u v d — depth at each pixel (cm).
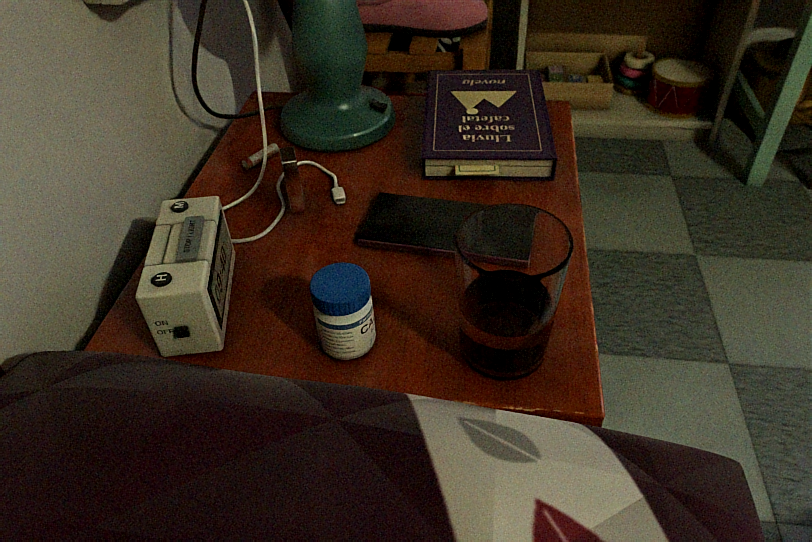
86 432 26.9
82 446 26.2
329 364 46.8
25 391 30.9
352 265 45.4
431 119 67.2
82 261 53.3
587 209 150.7
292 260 55.4
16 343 46.3
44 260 48.7
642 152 167.8
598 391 44.2
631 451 29.5
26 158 46.1
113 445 26.2
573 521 24.5
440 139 64.2
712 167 161.7
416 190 62.4
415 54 103.3
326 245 56.7
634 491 26.8
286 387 31.0
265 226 59.0
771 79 166.4
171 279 44.2
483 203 60.5
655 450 30.3
